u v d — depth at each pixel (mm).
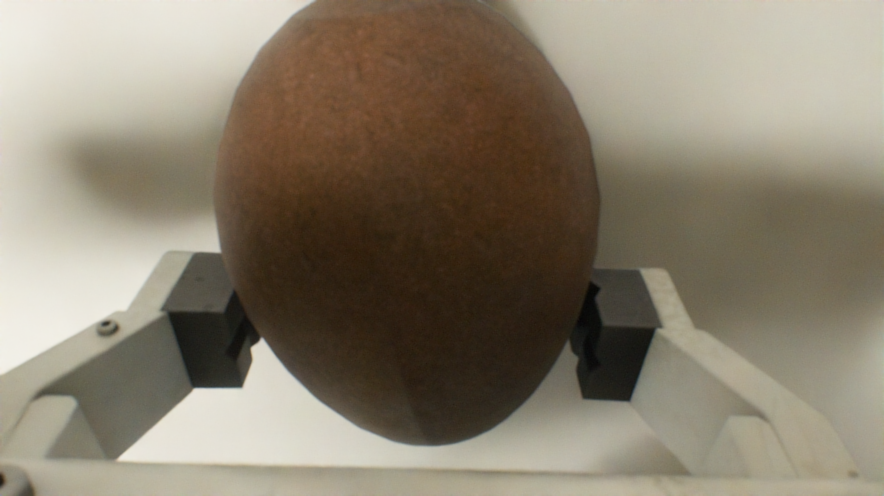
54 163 124
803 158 122
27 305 136
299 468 60
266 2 112
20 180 125
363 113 65
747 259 131
